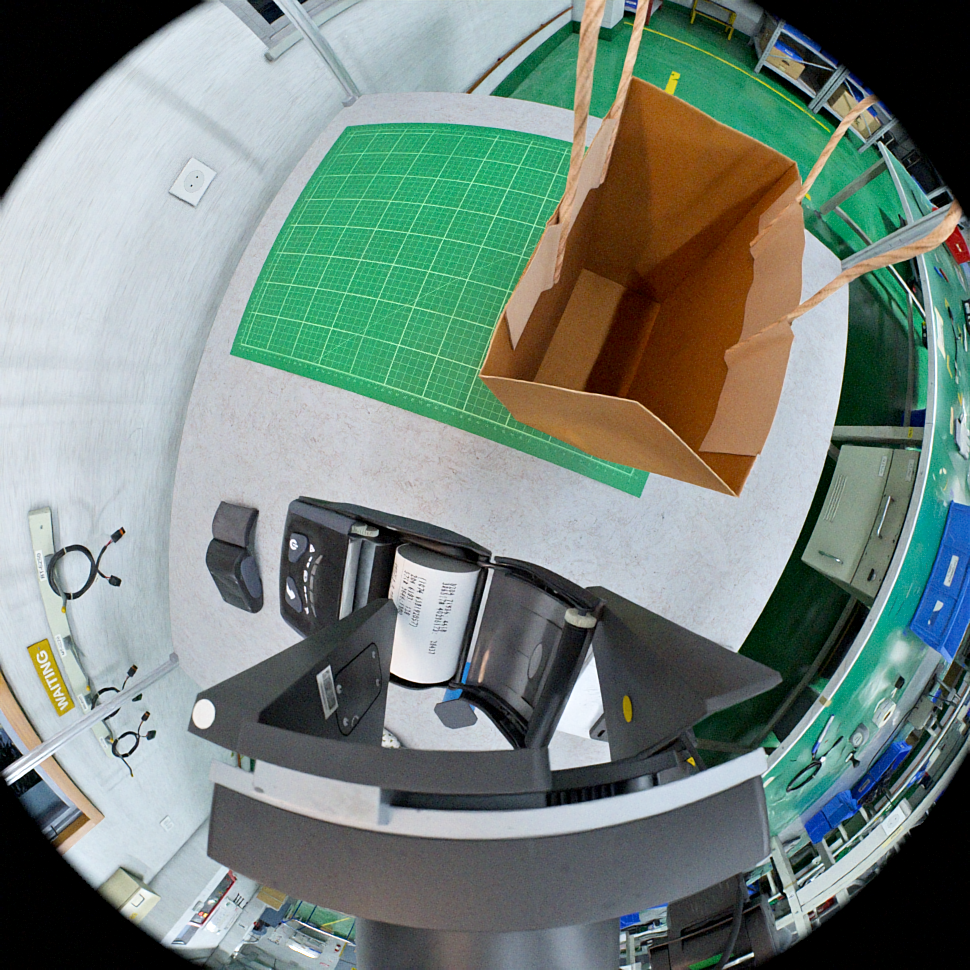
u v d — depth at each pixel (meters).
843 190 0.552
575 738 0.433
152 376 0.523
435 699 0.454
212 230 0.473
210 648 0.521
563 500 0.396
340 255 0.392
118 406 0.458
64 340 0.262
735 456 0.119
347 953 3.185
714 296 0.192
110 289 0.318
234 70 0.184
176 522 0.493
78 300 0.256
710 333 0.187
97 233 0.217
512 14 0.483
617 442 0.205
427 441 0.409
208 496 0.471
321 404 0.422
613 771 0.053
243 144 0.375
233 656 0.511
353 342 0.404
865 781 0.382
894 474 0.484
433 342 0.391
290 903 2.653
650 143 0.128
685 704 0.052
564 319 0.367
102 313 0.326
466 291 0.378
